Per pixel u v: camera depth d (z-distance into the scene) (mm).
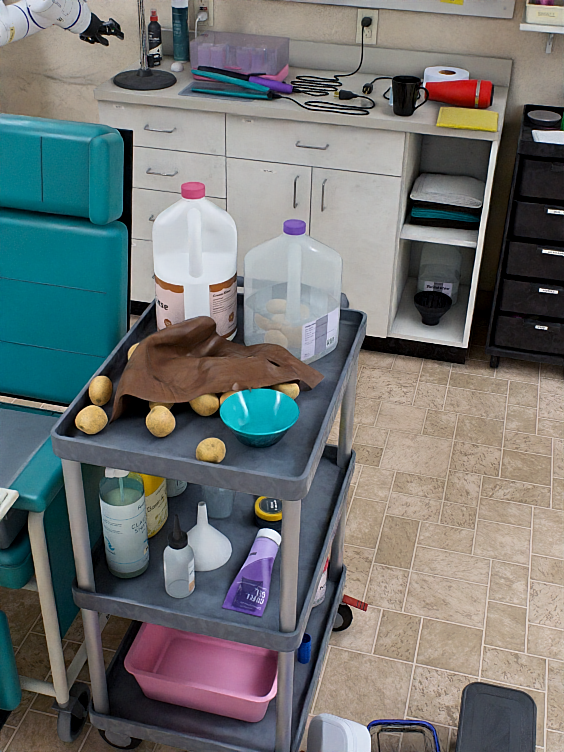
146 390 1564
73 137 1931
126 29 3430
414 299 3318
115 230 2008
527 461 2888
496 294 3142
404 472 2828
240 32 3333
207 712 1928
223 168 3104
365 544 2561
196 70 3009
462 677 2193
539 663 2233
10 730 2043
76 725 2028
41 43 3540
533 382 3264
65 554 1819
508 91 3211
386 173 2974
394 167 2957
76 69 3560
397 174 2967
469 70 3190
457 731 1875
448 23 3145
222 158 3086
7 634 1822
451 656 2244
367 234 3099
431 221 3154
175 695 1907
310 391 1690
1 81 3664
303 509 1942
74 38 3498
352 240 3124
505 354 3244
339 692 2148
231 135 3036
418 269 3635
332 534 1861
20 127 1954
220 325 1778
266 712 1931
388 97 3052
